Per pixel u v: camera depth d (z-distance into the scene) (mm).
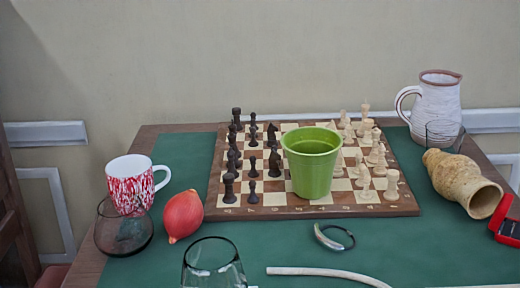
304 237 899
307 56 1296
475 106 1359
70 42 1275
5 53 1284
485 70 1318
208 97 1340
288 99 1345
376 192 993
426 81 1129
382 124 1301
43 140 1371
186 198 891
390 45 1287
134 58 1293
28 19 1250
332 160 936
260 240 895
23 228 1177
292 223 936
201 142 1235
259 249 874
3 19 1249
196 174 1101
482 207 935
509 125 1369
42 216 1487
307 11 1249
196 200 898
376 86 1332
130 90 1329
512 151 1416
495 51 1297
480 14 1257
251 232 916
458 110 1148
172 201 890
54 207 1475
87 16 1248
